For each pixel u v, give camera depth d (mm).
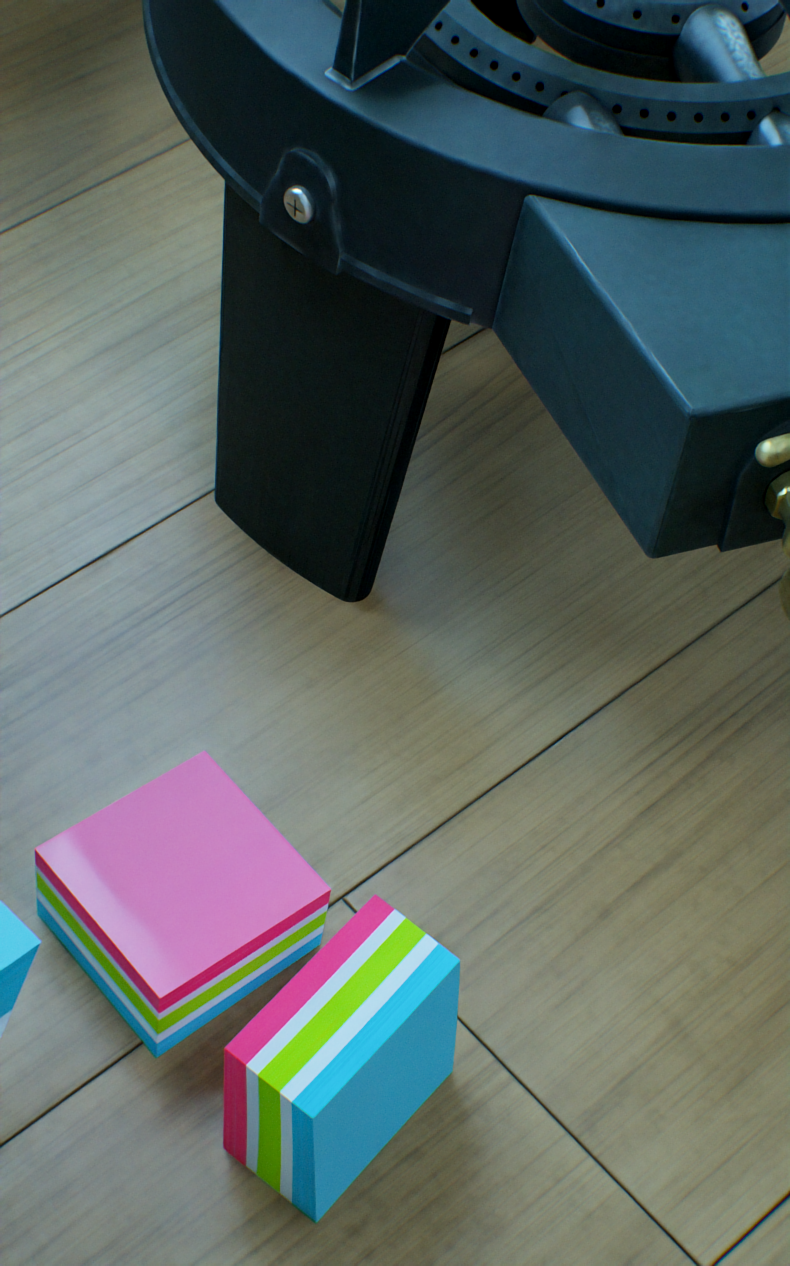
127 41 1133
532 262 735
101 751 854
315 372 838
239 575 914
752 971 811
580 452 733
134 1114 759
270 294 833
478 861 834
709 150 743
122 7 1150
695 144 748
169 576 911
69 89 1105
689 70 838
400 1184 750
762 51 869
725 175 735
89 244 1035
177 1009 757
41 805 836
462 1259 735
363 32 740
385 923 726
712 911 827
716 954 815
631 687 891
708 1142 767
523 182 727
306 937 793
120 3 1152
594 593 921
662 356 684
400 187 750
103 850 777
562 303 723
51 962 794
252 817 794
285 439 873
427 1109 768
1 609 894
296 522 897
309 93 753
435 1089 772
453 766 860
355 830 839
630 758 868
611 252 713
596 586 923
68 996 786
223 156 809
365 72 754
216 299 1017
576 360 722
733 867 839
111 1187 742
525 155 735
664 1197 753
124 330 1000
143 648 887
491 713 878
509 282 752
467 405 985
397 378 813
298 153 768
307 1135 693
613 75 809
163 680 877
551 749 869
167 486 942
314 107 755
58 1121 756
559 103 803
